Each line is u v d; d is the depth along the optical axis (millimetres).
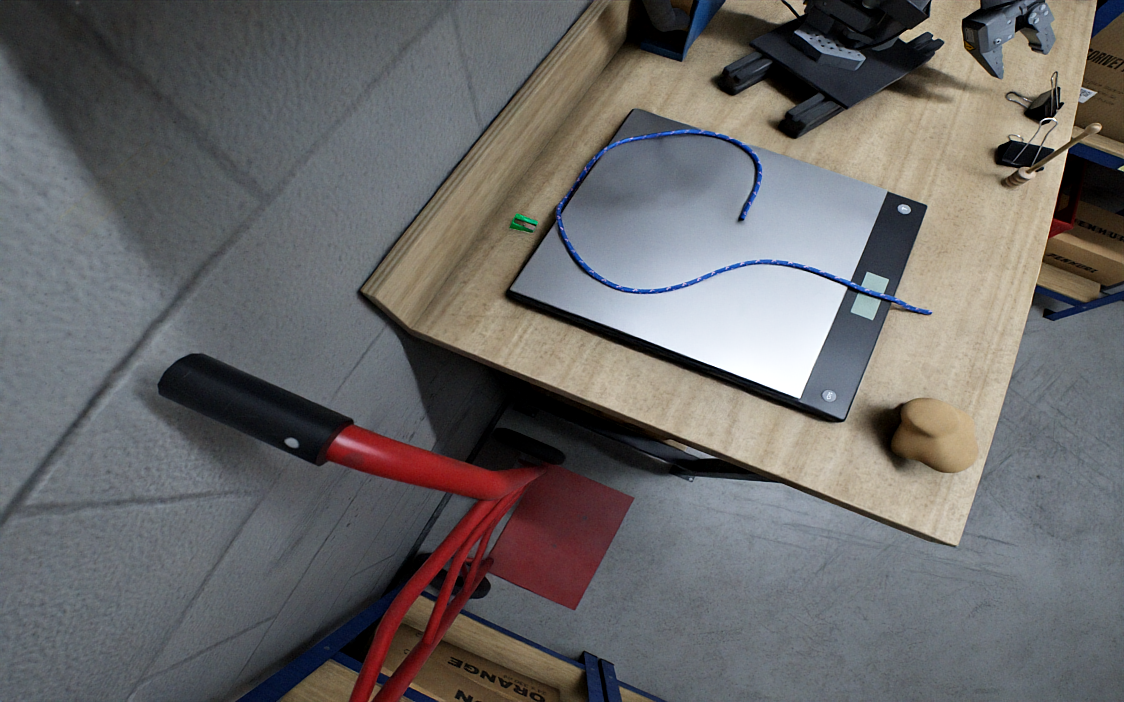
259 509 444
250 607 526
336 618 879
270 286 316
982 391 475
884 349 489
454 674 950
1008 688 1146
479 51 385
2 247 171
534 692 1003
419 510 1055
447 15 328
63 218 186
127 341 240
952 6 644
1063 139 571
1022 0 451
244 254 282
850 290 490
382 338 498
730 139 537
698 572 1242
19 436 211
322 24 245
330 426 231
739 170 529
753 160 533
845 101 543
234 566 452
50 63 155
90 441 248
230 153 239
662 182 525
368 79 296
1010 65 609
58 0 147
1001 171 556
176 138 211
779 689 1157
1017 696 1140
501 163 485
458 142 432
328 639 761
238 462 379
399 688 510
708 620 1207
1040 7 450
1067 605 1202
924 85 597
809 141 569
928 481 449
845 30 540
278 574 553
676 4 535
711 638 1194
